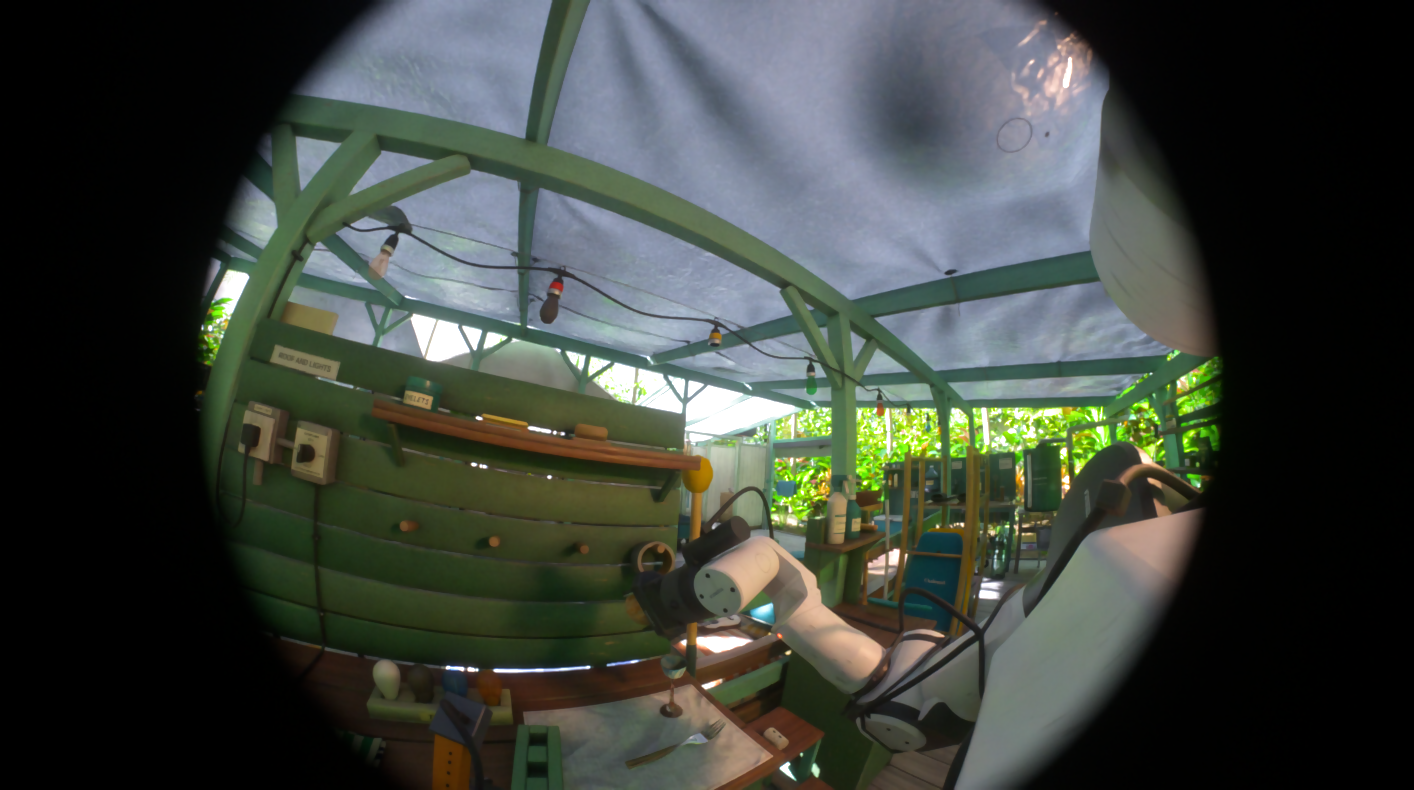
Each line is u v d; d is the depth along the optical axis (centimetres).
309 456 24.0
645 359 452.3
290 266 26.3
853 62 39.5
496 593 44.6
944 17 20.4
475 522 46.3
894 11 24.4
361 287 220.9
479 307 281.3
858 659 21.8
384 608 29.0
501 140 60.7
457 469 46.5
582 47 44.6
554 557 53.9
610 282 195.4
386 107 40.2
